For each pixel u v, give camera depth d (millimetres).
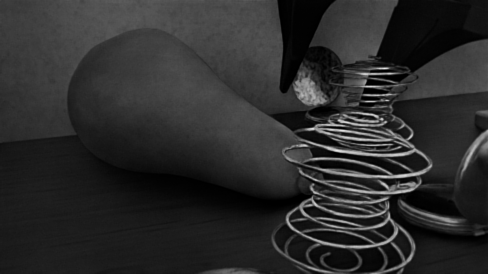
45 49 355
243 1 399
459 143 330
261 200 249
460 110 410
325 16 427
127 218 231
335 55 394
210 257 199
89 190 261
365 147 318
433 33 317
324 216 232
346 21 435
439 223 211
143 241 211
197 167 246
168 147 246
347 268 191
